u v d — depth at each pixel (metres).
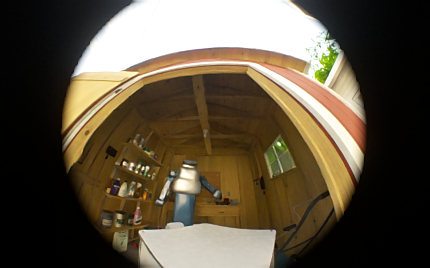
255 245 0.166
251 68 0.598
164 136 2.142
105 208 0.530
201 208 1.327
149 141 1.706
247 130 2.120
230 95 1.236
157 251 0.115
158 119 1.676
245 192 1.962
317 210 0.417
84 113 0.236
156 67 1.114
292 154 0.892
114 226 0.445
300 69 0.771
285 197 0.939
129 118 1.176
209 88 1.775
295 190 0.791
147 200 1.079
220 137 2.047
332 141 0.121
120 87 0.479
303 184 0.652
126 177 1.023
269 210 1.246
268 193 1.303
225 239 0.234
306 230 0.427
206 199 1.910
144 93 1.294
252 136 2.019
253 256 0.115
